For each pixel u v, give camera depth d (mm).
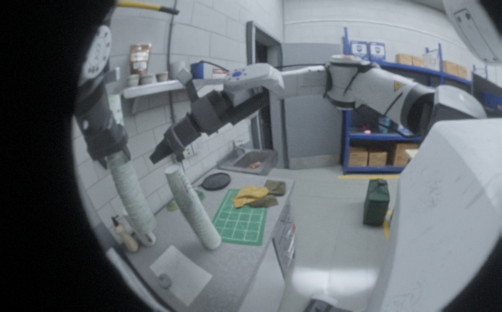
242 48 1328
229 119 307
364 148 2571
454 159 57
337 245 1271
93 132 79
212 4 783
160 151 236
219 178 875
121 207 311
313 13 2274
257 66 330
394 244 64
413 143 2202
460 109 115
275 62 2301
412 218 62
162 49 529
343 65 326
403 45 2098
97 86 69
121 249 205
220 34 981
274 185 842
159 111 594
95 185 186
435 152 82
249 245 463
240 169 1076
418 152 109
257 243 472
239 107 312
